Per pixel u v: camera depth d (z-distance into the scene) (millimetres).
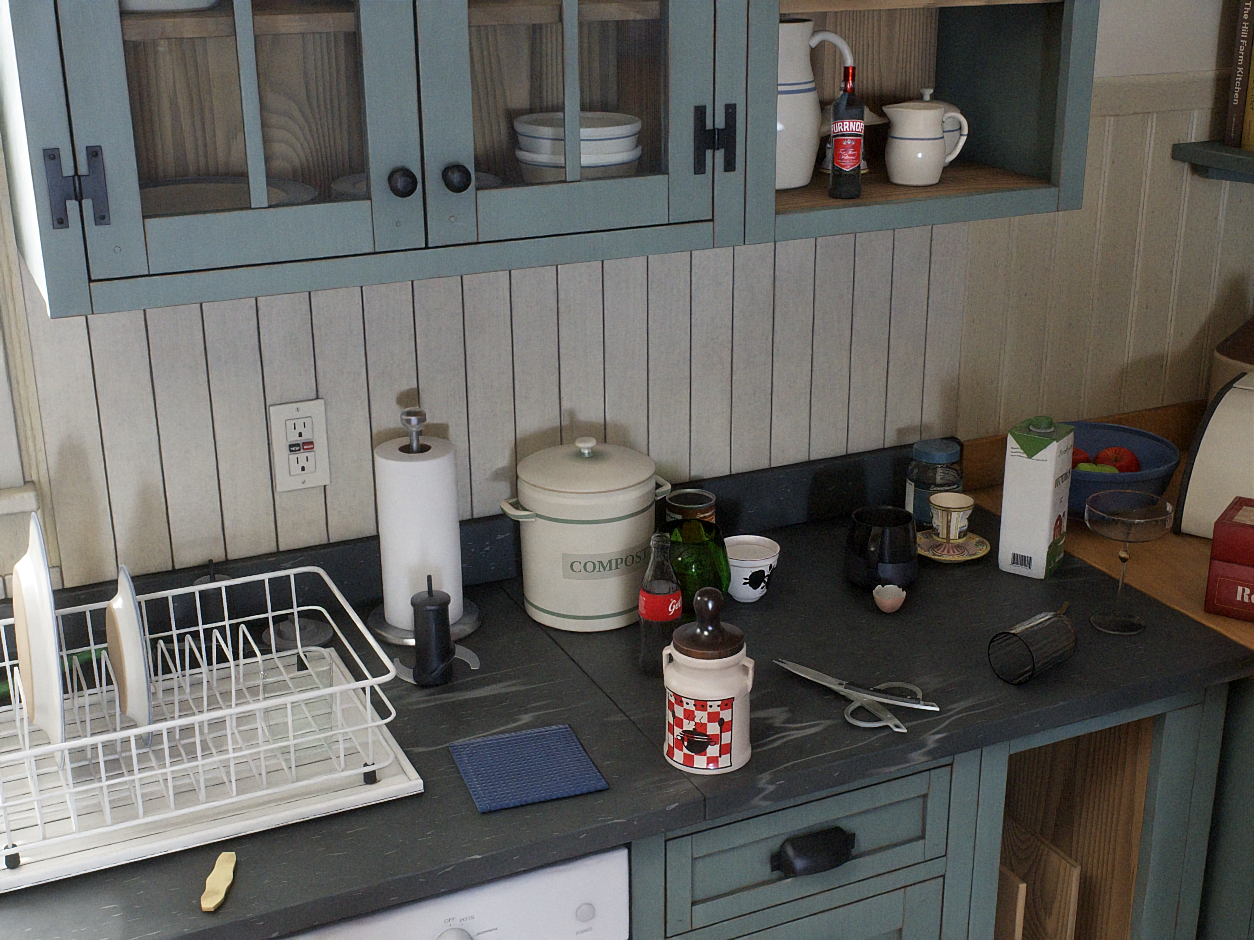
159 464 1948
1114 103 2412
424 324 2040
